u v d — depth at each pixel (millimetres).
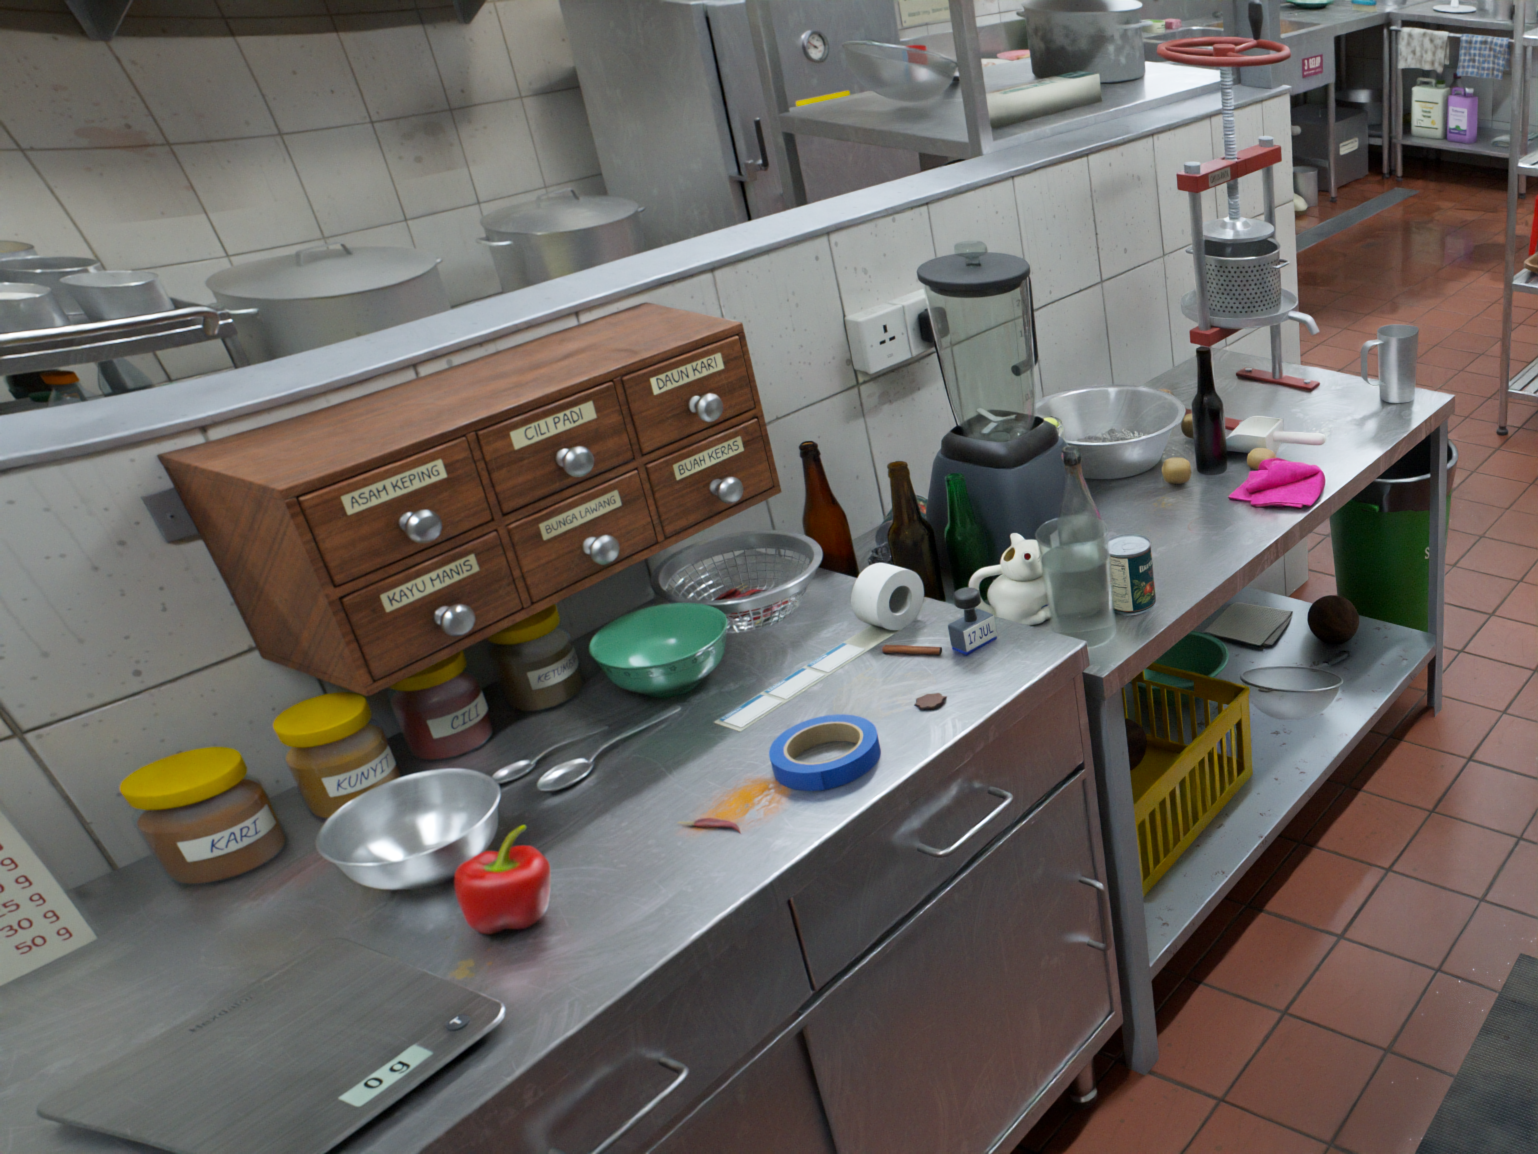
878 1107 1713
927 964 1739
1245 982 2488
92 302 2780
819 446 2141
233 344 2905
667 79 3830
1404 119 7903
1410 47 7222
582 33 3881
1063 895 1979
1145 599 2056
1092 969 2095
